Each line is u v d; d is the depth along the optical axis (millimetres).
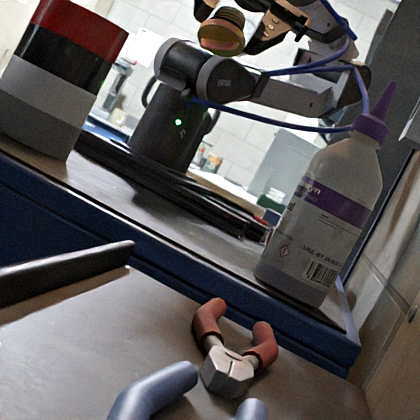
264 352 492
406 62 1455
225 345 526
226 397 407
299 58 1324
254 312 686
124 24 7826
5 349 322
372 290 1063
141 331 457
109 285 527
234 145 7734
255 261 868
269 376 503
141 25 7809
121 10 7827
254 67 1129
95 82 866
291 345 683
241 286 687
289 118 7677
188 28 7764
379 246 1256
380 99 733
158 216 824
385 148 1461
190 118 1088
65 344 367
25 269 385
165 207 945
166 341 463
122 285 547
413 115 978
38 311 395
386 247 1157
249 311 686
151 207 872
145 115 1097
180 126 1085
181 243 714
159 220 796
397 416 459
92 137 1075
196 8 978
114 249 559
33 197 704
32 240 704
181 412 356
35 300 410
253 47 970
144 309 512
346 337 683
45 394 298
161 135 1082
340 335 681
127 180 1034
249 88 1122
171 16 7779
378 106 732
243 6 1050
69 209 701
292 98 1225
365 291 1134
